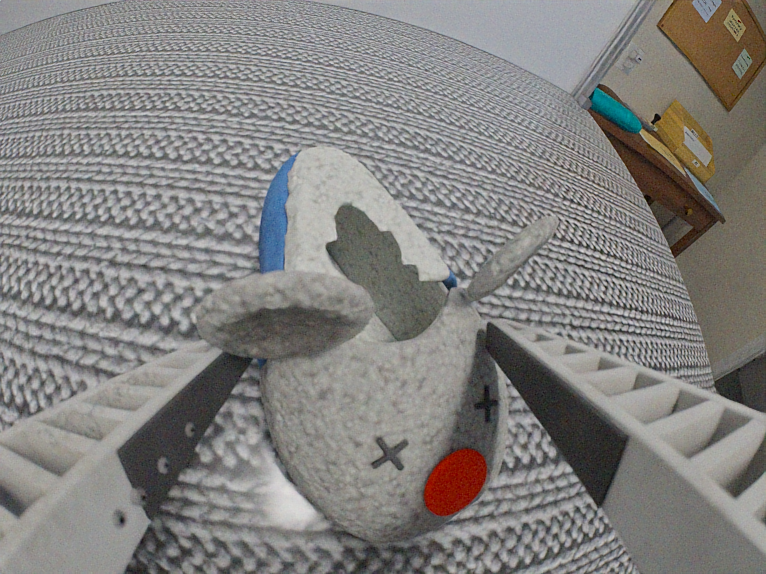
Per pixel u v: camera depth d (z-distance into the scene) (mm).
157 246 142
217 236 154
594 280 228
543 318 192
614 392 56
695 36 529
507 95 351
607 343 201
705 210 811
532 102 370
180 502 97
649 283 260
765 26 315
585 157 340
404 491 84
